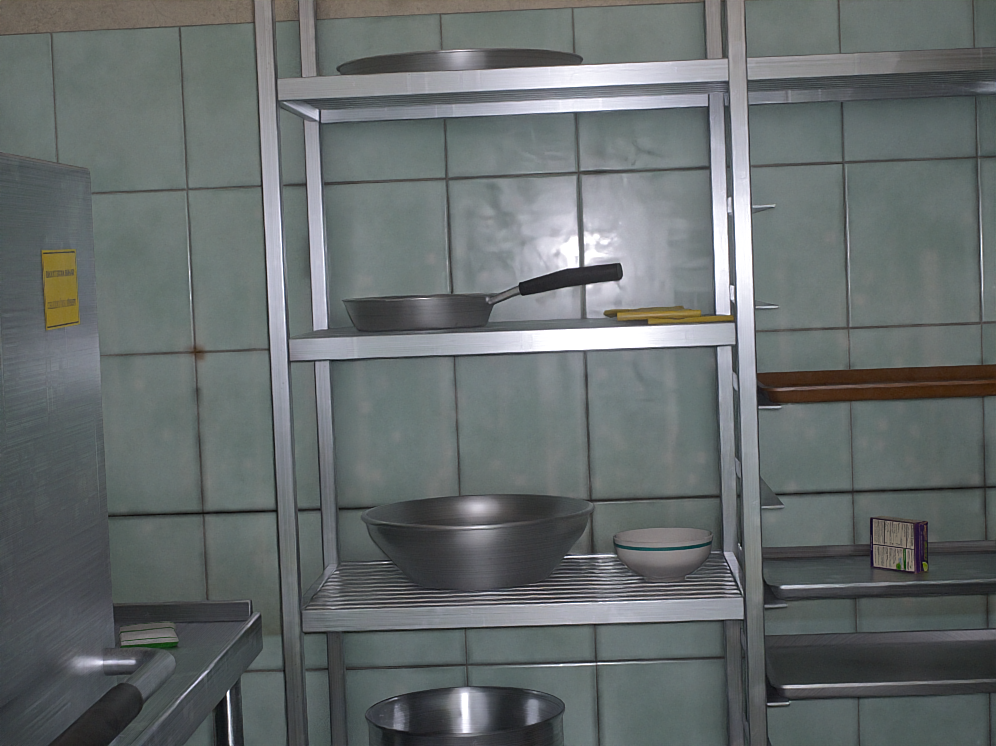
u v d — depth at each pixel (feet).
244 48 9.358
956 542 9.050
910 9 9.190
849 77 8.610
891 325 9.292
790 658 8.856
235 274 9.431
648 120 9.285
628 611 8.056
